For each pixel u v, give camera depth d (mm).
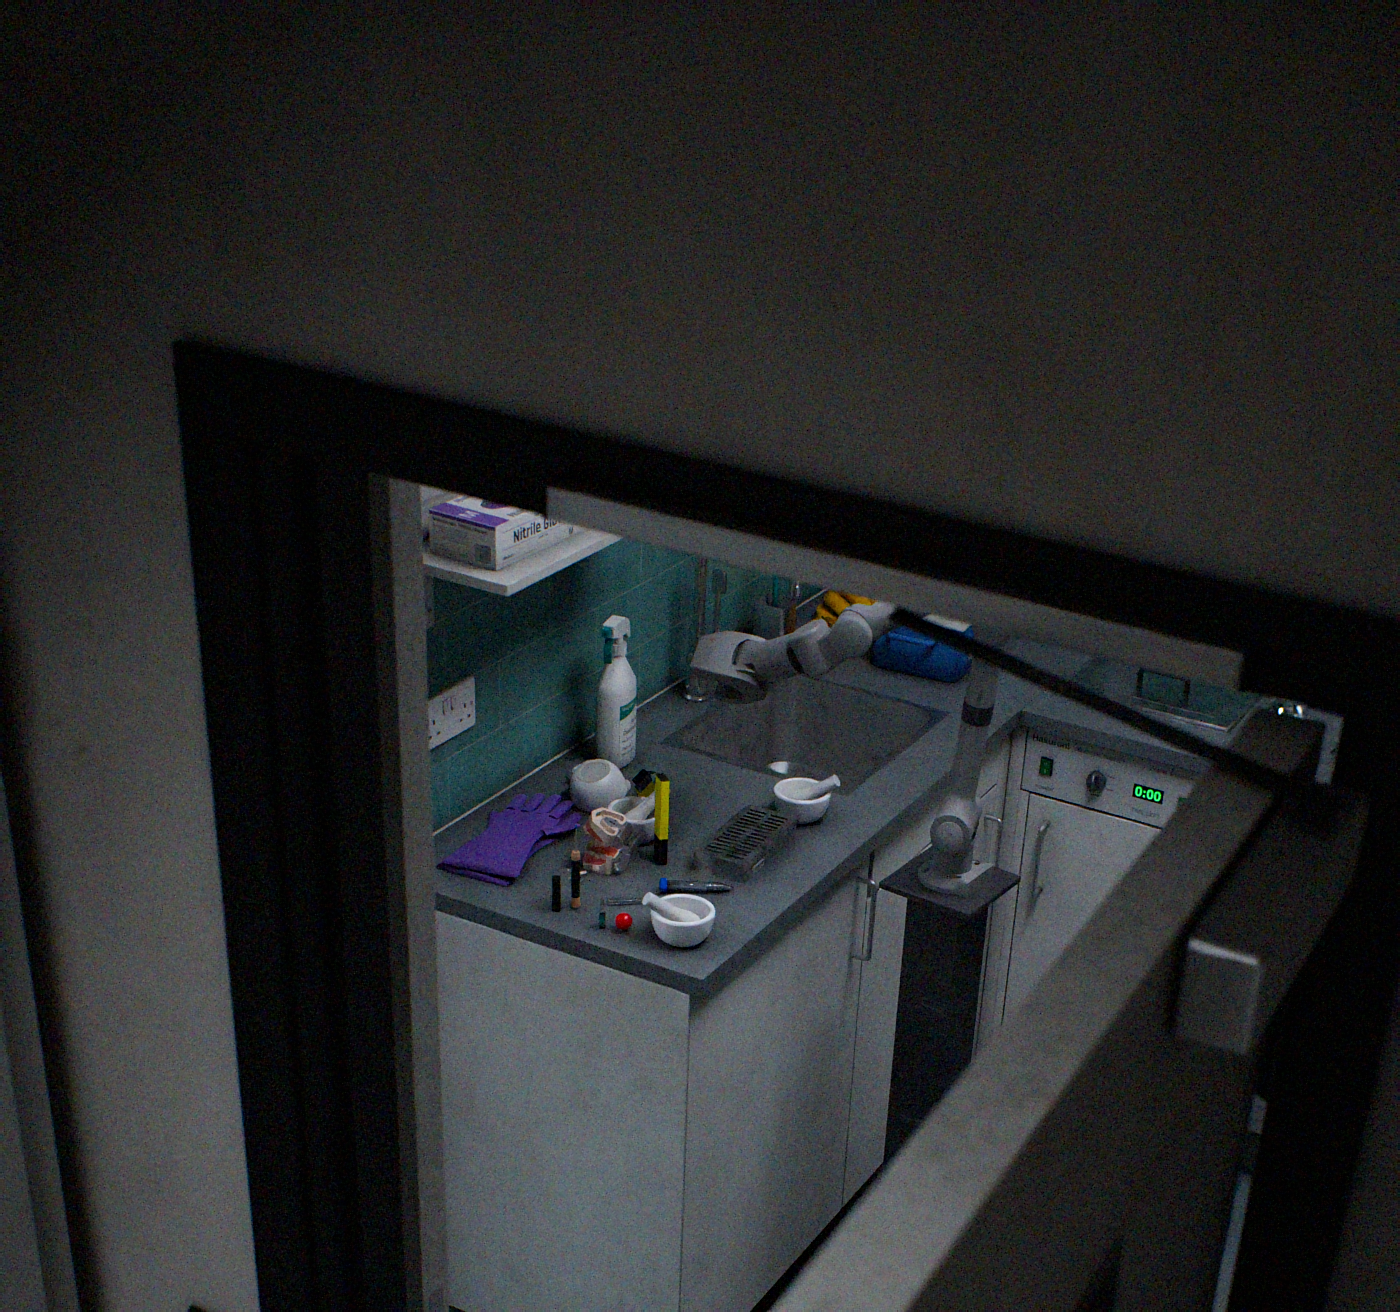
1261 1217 1503
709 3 1317
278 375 1572
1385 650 1288
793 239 1359
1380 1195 1468
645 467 1465
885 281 1343
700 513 1454
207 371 1600
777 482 1426
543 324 1468
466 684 3555
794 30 1300
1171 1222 1300
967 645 1373
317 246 1523
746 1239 3786
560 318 1460
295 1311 2043
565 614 3786
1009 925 4488
